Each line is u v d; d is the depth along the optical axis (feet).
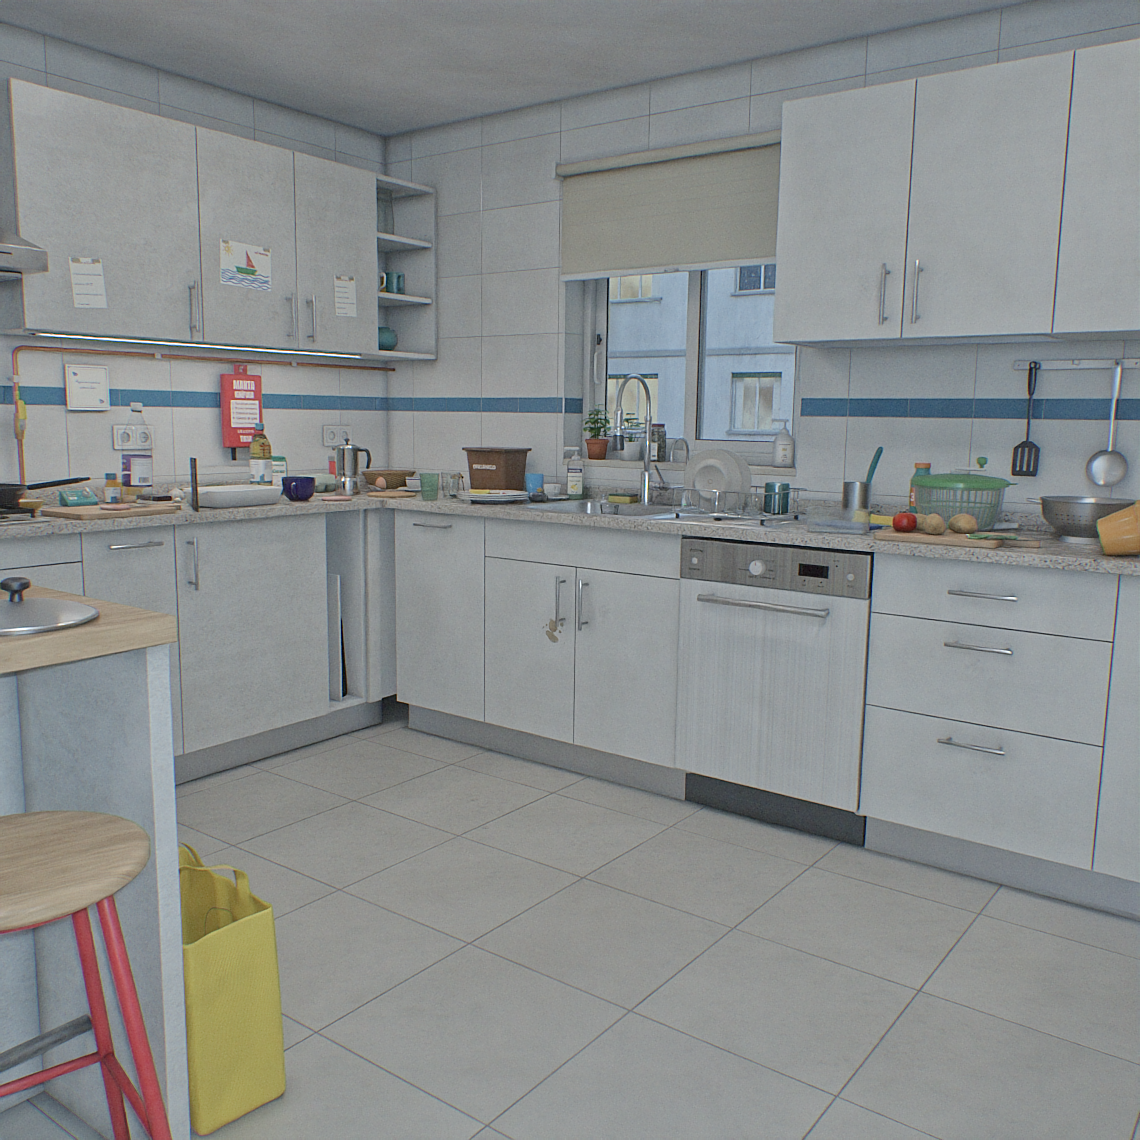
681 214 12.111
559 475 13.672
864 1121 6.024
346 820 10.364
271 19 10.460
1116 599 8.168
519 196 13.554
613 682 11.167
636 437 13.545
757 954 7.885
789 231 10.288
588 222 12.893
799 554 9.658
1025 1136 5.917
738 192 11.665
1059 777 8.567
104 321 10.732
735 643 10.178
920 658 9.148
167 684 5.092
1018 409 10.219
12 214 10.013
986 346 10.332
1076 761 8.475
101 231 10.612
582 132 12.870
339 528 13.035
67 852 4.435
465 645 12.408
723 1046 6.724
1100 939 8.191
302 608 12.129
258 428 12.602
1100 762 8.368
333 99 13.101
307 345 12.816
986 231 9.203
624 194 12.552
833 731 9.666
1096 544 9.122
